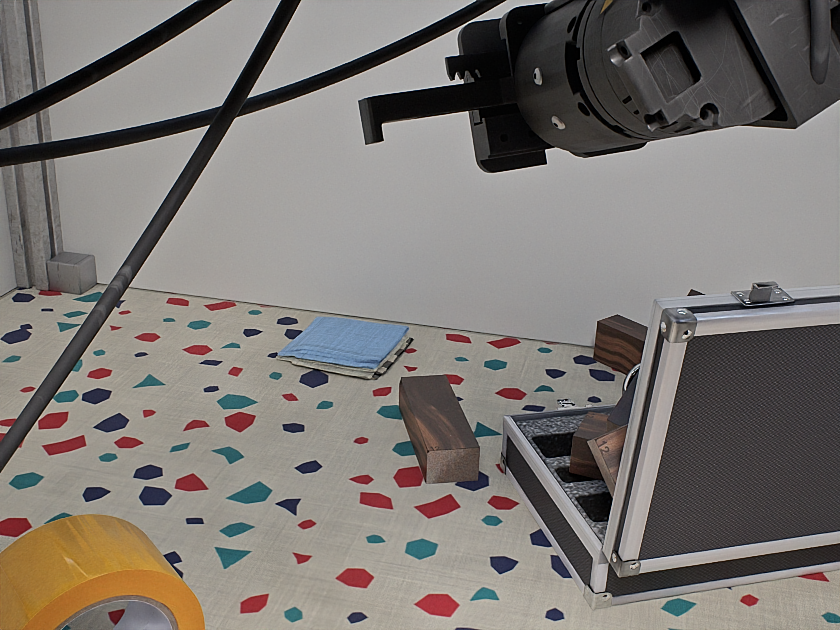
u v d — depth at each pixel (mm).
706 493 630
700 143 975
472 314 1095
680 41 309
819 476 650
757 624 683
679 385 580
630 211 1015
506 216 1046
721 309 572
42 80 1101
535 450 786
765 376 594
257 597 690
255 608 679
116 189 1138
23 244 1146
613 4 319
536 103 384
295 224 1104
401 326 1066
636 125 335
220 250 1136
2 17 1058
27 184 1115
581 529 696
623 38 302
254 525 765
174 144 1101
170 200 312
